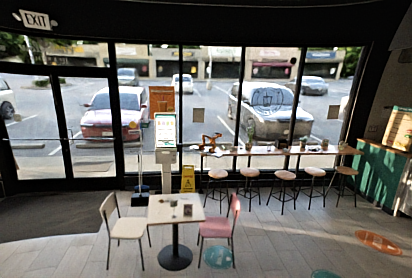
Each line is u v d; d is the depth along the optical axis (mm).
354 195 4403
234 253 3277
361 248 3508
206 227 3054
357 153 4470
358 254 3399
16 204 4341
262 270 3033
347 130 4857
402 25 4299
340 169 4398
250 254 3269
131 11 3856
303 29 4185
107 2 3794
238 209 2868
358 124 4816
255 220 3967
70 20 3824
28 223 3849
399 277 3184
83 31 3879
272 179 5013
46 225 3788
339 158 5031
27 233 3643
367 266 3238
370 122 4824
